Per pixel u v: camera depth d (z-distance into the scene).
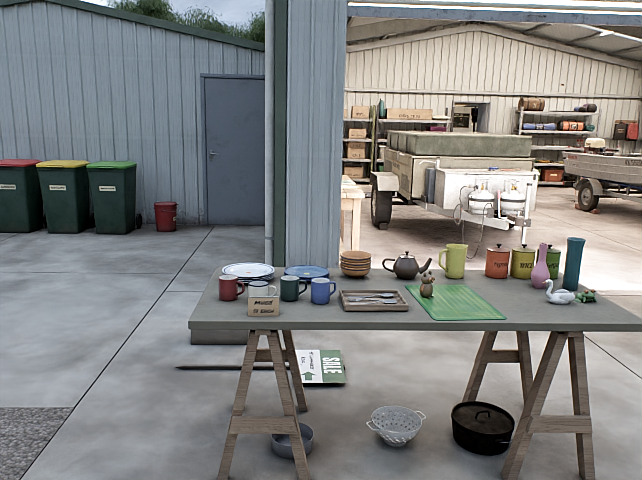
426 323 2.037
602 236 7.495
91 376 3.131
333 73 4.370
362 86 13.144
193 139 7.386
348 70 13.044
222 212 7.604
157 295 4.578
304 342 3.680
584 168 9.853
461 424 2.494
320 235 4.689
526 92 13.314
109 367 3.248
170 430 2.609
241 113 7.312
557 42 13.077
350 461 2.404
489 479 2.304
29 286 4.738
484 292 2.415
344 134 13.359
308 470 2.270
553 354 2.154
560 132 12.980
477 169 6.284
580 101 13.418
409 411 2.636
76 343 3.578
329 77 4.396
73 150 7.351
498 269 2.619
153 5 36.805
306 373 3.169
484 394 3.028
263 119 7.342
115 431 2.590
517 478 2.314
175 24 6.998
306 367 3.246
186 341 3.651
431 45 12.972
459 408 2.661
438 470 2.355
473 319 2.071
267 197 4.697
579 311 2.196
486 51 13.081
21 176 6.655
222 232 7.170
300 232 4.676
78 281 4.913
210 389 3.013
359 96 13.169
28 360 3.315
